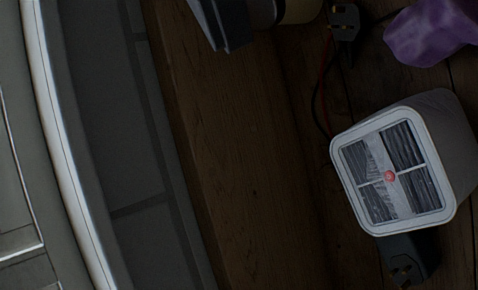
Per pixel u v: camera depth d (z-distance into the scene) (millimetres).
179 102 461
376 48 441
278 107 566
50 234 508
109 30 458
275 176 549
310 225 588
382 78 446
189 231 507
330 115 529
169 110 486
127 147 462
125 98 466
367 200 380
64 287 509
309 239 584
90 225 394
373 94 463
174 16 466
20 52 500
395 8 404
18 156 490
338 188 552
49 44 366
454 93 374
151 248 470
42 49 385
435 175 311
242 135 518
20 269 471
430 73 393
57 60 371
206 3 52
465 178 314
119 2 470
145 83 487
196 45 483
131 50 478
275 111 561
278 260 539
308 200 589
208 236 494
